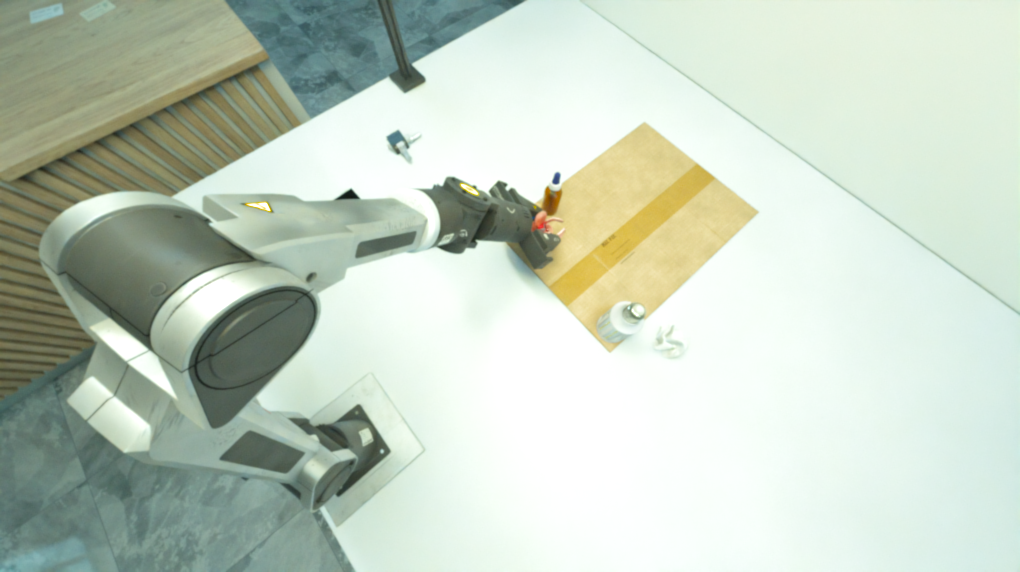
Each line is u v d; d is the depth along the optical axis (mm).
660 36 729
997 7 403
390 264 578
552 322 546
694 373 520
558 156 661
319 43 1961
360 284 565
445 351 528
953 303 564
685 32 685
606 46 769
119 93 835
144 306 126
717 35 645
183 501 1171
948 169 518
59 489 1180
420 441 484
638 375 518
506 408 500
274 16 2038
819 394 511
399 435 477
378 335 536
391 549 439
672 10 679
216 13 940
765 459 480
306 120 1161
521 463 475
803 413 502
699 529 450
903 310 559
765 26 582
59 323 1112
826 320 551
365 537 444
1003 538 450
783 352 533
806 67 573
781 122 653
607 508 458
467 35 777
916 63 478
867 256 592
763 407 504
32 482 1186
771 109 652
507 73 737
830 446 487
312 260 175
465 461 475
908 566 439
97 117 808
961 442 490
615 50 765
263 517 1157
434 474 470
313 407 498
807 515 457
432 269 576
